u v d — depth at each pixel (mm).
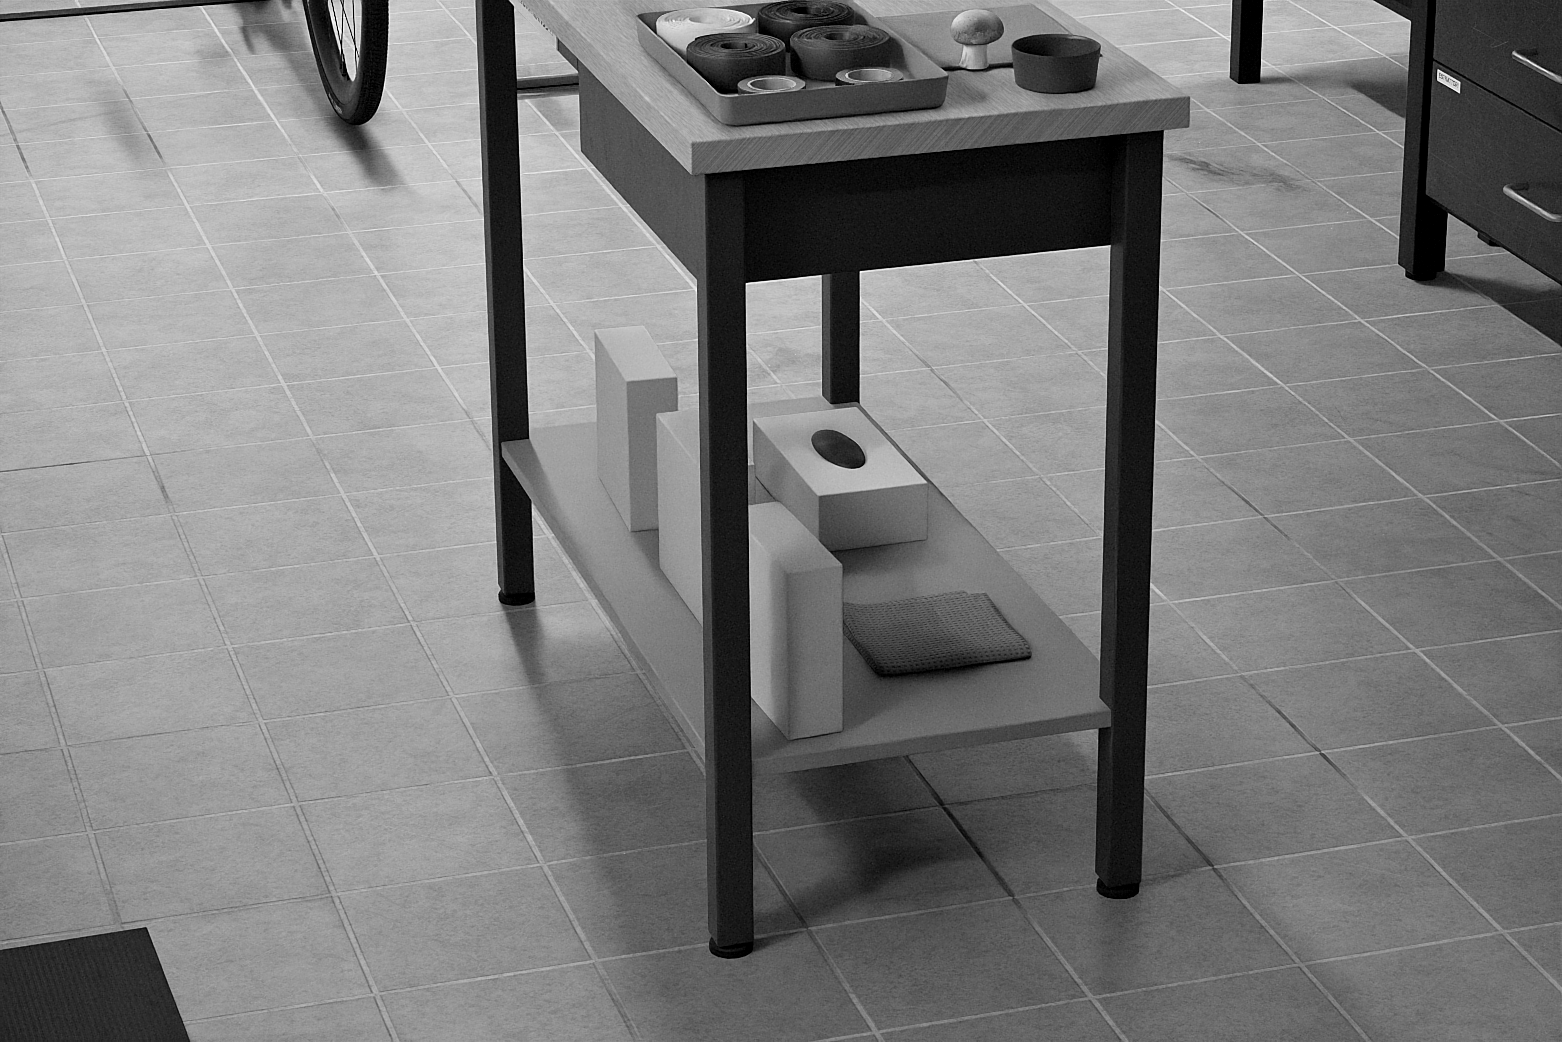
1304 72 6464
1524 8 5013
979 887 3725
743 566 3454
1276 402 4978
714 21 3538
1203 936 3629
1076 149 3444
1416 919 3658
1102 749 3662
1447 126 5269
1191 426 4899
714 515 3427
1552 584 4412
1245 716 4085
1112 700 3621
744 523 3439
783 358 5150
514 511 4336
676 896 3712
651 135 3496
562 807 3894
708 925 3614
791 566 3518
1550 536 4547
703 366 3390
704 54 3415
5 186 5908
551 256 5566
